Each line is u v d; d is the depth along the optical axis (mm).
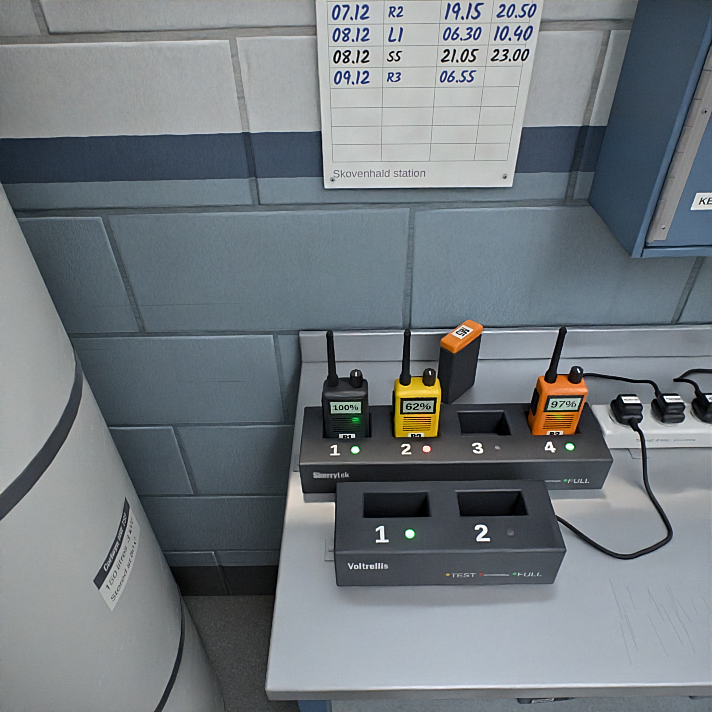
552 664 574
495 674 568
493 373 923
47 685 632
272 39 672
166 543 1363
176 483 1214
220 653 1411
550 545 600
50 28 664
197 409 1070
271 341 966
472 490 658
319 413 774
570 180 787
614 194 714
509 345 930
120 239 841
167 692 887
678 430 771
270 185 788
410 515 688
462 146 738
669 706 859
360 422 729
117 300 912
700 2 527
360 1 634
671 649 583
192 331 955
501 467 709
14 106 719
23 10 653
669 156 596
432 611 619
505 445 723
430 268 874
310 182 785
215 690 1178
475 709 862
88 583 650
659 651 581
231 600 1518
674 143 587
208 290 899
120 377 1018
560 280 889
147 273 878
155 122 733
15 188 789
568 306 921
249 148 758
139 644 784
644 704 862
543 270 877
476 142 735
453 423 755
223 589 1504
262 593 1517
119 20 659
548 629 601
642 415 768
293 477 766
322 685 563
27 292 536
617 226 708
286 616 618
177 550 1386
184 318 934
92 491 645
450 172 761
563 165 771
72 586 624
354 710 864
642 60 637
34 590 572
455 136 730
